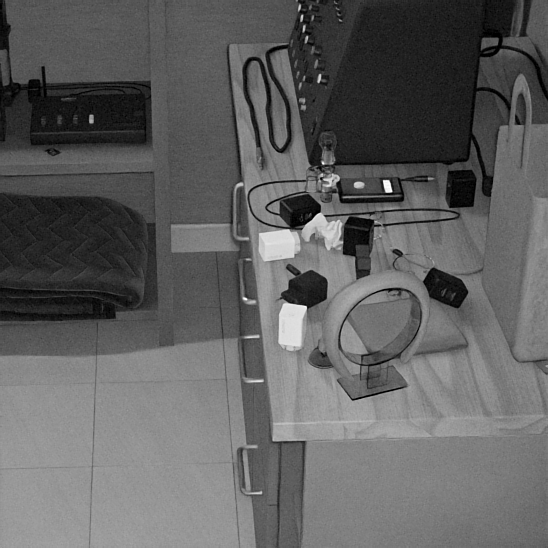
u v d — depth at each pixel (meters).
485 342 2.148
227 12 3.641
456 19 2.391
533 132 2.125
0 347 3.687
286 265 2.319
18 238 3.688
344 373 2.033
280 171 2.556
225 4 3.629
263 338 2.165
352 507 2.097
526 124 1.968
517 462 2.058
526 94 1.959
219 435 3.401
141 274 3.665
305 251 2.351
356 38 2.405
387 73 2.442
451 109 2.483
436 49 2.420
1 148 3.446
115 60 3.706
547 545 2.150
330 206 2.460
